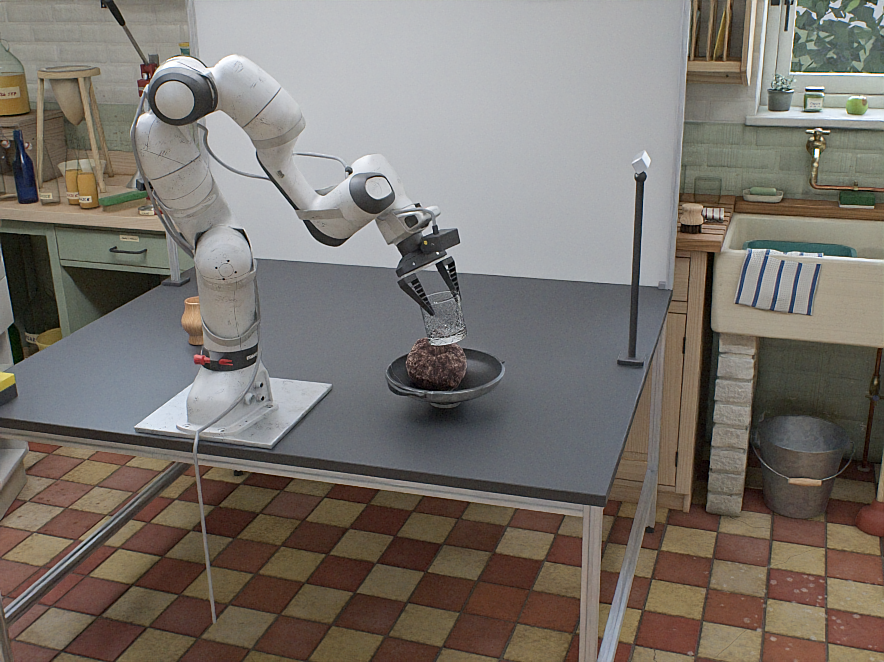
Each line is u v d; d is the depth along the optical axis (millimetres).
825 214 3225
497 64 2840
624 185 2849
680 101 2715
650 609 2787
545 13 2755
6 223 3672
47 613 2827
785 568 2956
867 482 3415
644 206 2853
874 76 3357
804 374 3520
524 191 2940
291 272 3122
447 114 2930
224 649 2664
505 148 2914
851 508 3260
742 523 3188
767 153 3315
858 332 2863
